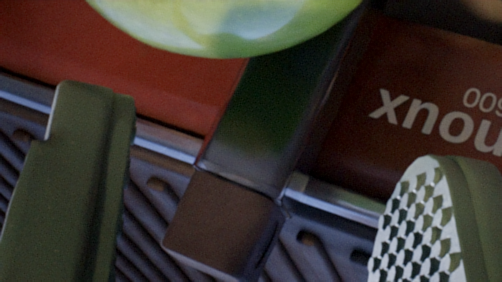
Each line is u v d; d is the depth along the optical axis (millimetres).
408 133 273
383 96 280
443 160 162
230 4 206
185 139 283
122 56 302
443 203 156
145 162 297
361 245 278
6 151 340
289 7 212
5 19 316
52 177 131
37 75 307
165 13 209
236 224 243
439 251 151
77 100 143
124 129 142
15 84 302
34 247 122
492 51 284
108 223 129
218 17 209
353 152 273
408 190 172
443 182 158
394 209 176
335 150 274
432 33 291
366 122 277
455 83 279
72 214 127
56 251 122
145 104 293
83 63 303
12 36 312
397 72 284
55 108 143
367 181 270
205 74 294
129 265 432
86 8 314
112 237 127
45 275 119
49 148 135
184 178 293
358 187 271
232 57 228
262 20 212
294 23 218
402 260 165
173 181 301
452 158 166
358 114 279
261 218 244
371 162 271
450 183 156
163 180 304
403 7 335
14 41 311
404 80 282
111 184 134
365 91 282
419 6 330
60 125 139
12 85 302
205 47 219
